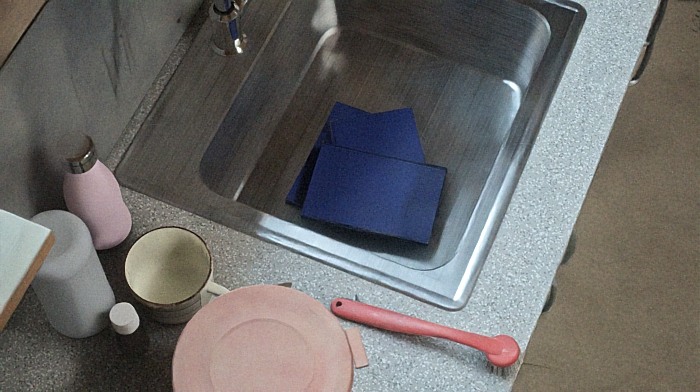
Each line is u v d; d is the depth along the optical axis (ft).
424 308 5.181
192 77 5.754
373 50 6.525
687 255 8.641
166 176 5.490
